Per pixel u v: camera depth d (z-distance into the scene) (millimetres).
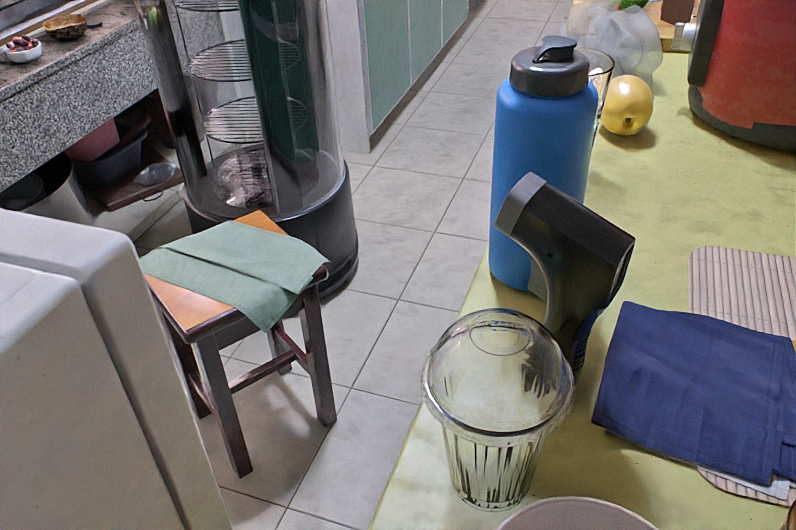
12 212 288
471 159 2419
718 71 890
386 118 2712
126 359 282
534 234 498
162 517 329
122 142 2261
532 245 505
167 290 1209
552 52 565
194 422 342
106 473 283
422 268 1935
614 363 579
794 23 786
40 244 267
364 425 1501
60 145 1765
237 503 1361
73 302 248
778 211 780
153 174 2229
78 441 263
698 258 714
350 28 2207
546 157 582
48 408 245
